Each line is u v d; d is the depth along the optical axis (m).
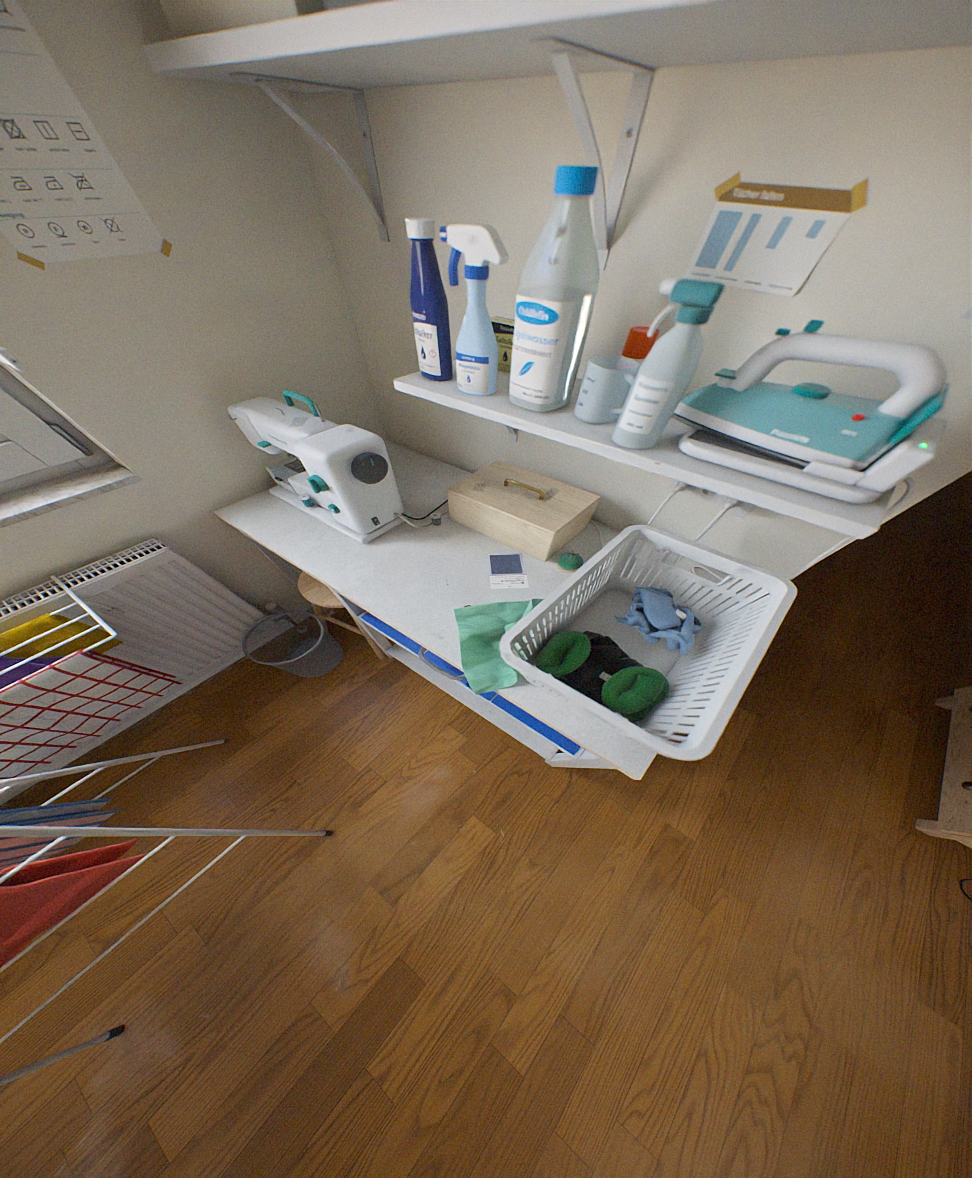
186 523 0.949
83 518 0.785
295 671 1.277
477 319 0.535
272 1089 0.773
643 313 0.563
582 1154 0.729
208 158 0.588
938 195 0.356
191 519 0.951
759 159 0.397
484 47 0.338
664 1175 0.716
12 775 0.738
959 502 2.234
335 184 0.676
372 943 0.921
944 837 1.056
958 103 0.318
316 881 0.998
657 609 0.627
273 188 0.662
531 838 1.072
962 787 1.059
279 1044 0.813
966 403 0.449
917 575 1.815
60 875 0.546
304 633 1.522
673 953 0.920
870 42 0.297
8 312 0.550
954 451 0.488
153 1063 0.792
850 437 0.415
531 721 0.842
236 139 0.595
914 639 1.562
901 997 0.878
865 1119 0.763
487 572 0.822
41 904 0.557
